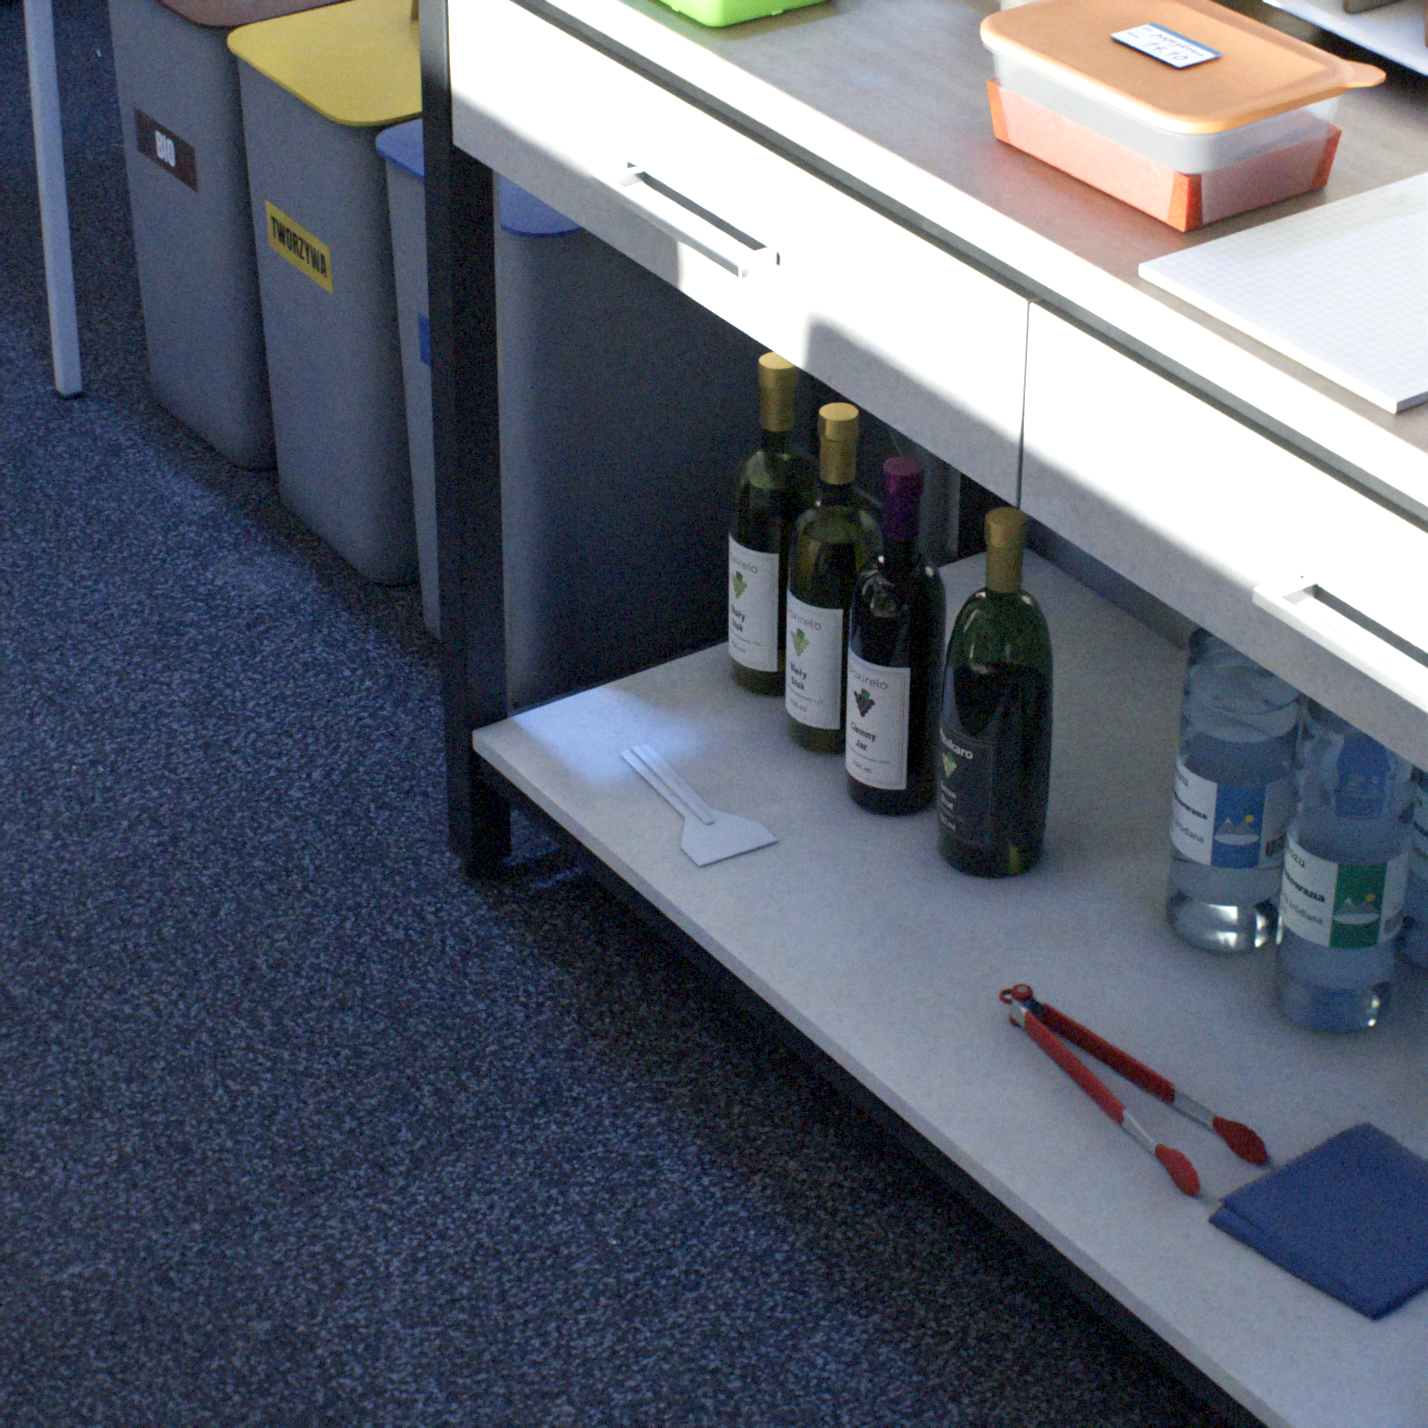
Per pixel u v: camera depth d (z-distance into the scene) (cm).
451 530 298.2
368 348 344.3
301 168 343.0
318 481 361.3
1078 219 220.6
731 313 253.7
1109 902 286.1
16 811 322.6
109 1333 263.4
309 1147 282.9
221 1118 285.7
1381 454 198.1
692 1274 270.8
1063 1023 269.3
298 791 326.5
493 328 290.5
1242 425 211.1
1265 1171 257.4
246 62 345.1
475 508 297.0
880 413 241.7
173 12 355.2
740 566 306.5
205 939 306.6
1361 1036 271.3
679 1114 287.5
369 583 358.6
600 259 316.0
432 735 334.9
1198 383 214.2
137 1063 291.5
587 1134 285.1
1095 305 215.6
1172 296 211.5
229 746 332.6
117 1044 293.6
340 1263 271.0
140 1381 259.0
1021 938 281.8
